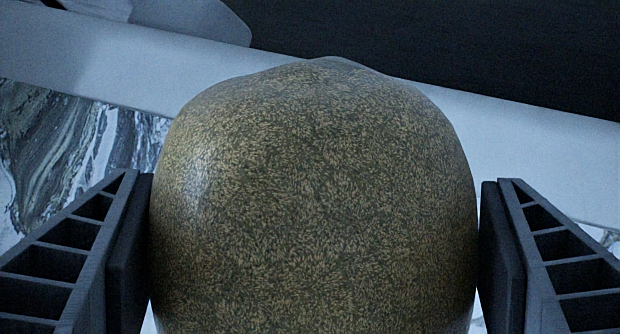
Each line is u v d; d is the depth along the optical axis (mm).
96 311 157
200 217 168
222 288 167
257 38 941
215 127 171
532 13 720
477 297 493
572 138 503
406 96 179
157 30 634
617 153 492
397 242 169
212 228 167
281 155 166
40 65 654
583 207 489
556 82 790
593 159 495
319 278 165
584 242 169
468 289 182
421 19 790
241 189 166
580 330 154
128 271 167
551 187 498
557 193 496
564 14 705
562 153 502
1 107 653
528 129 513
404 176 171
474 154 520
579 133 503
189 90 602
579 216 488
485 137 520
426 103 181
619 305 155
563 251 174
